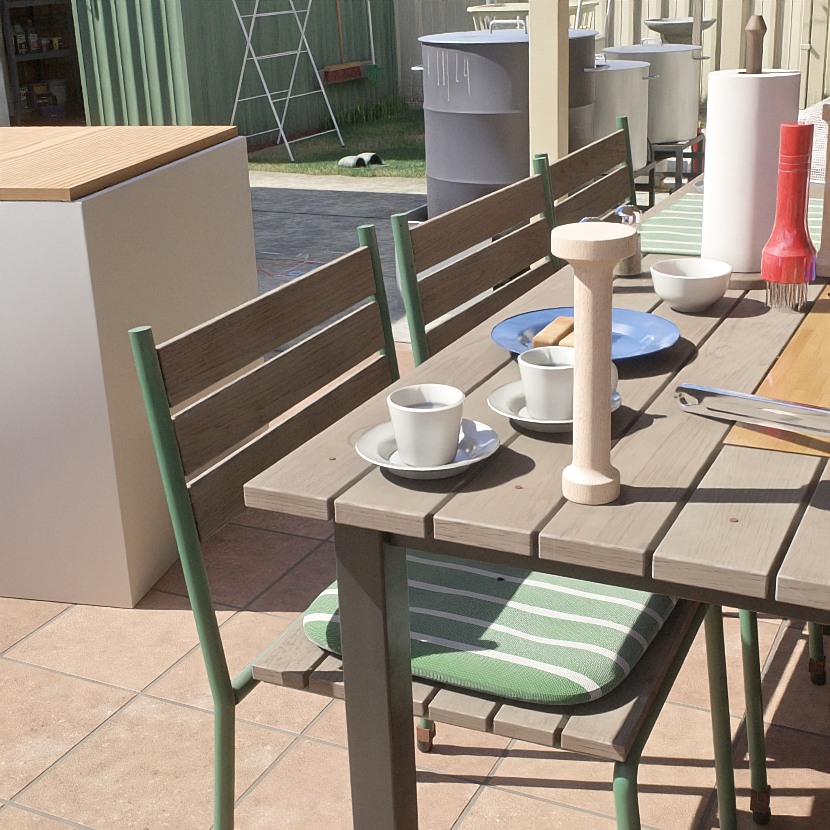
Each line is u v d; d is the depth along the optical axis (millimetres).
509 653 1225
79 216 2091
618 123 2454
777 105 1429
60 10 10204
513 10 6307
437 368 1247
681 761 1843
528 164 3945
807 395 1126
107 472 2250
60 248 2120
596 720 1172
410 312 1651
